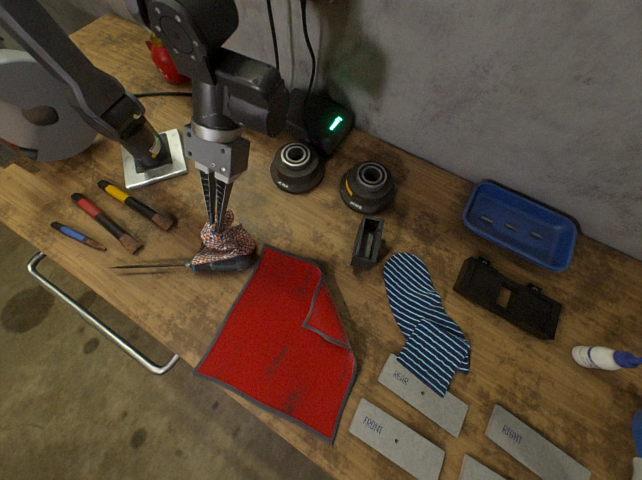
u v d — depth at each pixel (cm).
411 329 47.6
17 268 140.7
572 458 41.0
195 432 113.8
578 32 33.7
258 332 47.1
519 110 44.1
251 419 116.0
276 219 56.2
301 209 57.3
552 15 33.7
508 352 46.7
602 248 55.1
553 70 37.8
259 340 46.6
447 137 55.6
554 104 41.0
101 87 44.2
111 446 111.6
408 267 52.3
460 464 40.4
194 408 117.2
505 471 40.2
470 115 49.2
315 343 46.5
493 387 44.5
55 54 37.9
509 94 43.0
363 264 48.2
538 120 43.8
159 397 118.6
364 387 44.1
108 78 44.7
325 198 58.5
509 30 36.9
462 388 44.3
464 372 44.8
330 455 40.4
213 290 50.0
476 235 55.6
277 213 56.8
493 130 49.1
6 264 141.4
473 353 46.5
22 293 135.6
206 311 48.4
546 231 54.7
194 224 55.3
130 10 23.0
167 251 52.9
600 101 37.9
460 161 58.7
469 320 48.7
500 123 47.4
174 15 21.6
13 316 131.2
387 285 50.7
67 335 128.2
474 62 42.1
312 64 56.3
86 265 51.4
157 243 53.5
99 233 54.1
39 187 58.1
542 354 46.7
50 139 52.4
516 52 38.4
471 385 44.5
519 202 55.2
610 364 41.4
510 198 55.6
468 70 43.4
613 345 47.6
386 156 63.5
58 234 53.9
